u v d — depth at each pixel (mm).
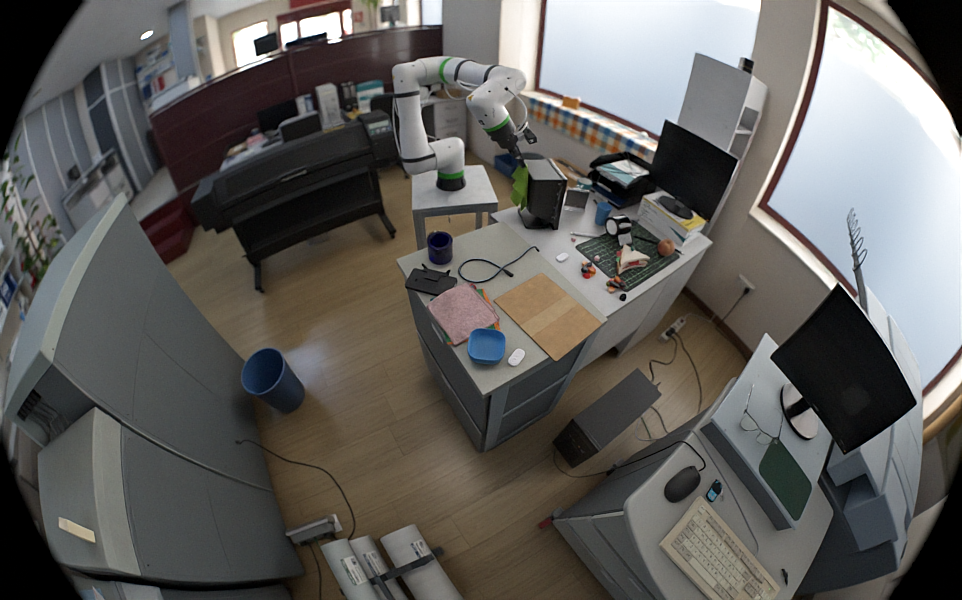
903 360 431
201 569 385
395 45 2818
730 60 1182
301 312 1980
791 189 1267
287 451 1355
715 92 975
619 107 2216
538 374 953
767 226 1386
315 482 1270
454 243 1162
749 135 1185
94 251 422
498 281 1039
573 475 1368
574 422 1180
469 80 968
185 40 1668
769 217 1478
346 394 1616
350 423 1507
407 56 3004
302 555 997
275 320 1923
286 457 1331
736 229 1602
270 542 844
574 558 1084
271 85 2358
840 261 1071
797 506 369
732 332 1878
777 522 395
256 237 1966
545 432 1524
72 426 229
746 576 325
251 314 1946
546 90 2789
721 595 314
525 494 1310
